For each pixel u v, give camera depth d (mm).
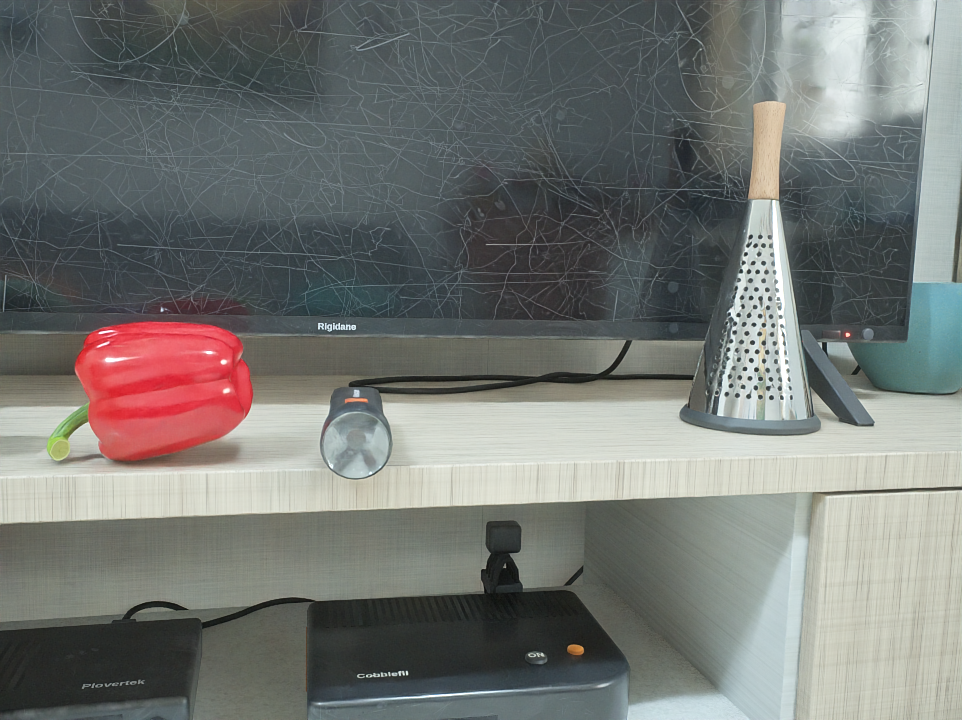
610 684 654
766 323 699
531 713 638
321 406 757
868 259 843
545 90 745
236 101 685
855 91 818
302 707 700
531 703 637
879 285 849
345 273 721
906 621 659
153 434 509
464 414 740
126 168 671
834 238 831
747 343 701
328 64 699
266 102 690
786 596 657
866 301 848
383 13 705
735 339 706
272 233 703
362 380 888
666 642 844
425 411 748
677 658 811
